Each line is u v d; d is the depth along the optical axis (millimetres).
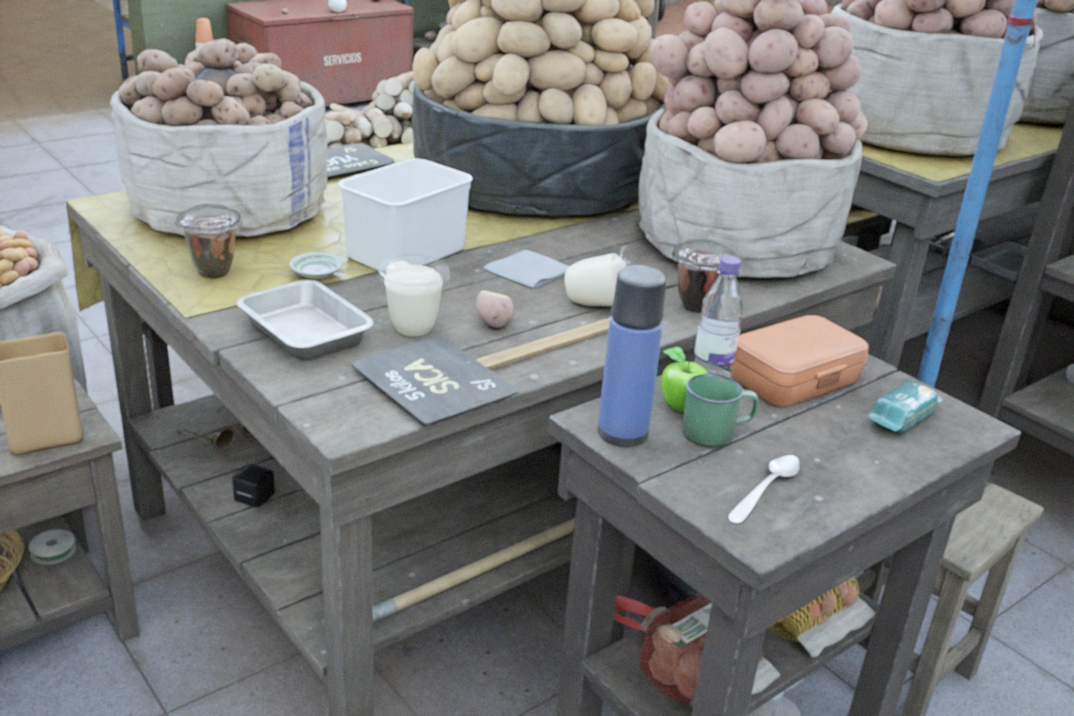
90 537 2556
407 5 6179
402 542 2143
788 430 1656
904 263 2501
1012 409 2800
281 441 1669
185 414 2501
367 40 5643
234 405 1800
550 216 2374
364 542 1684
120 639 2264
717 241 2082
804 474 1553
